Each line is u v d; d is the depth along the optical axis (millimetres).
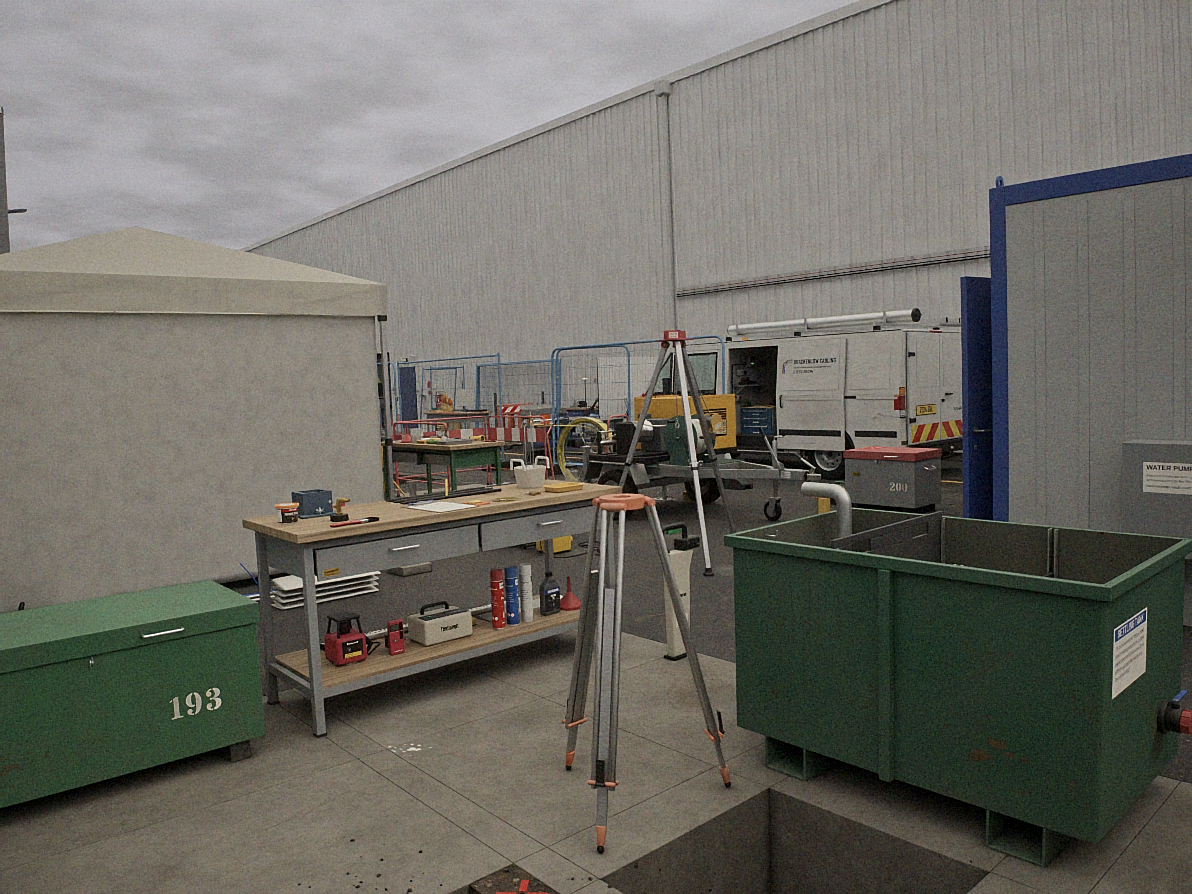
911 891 2627
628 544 7683
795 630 3044
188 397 6147
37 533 5534
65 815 2944
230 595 3533
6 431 5398
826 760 3139
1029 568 3187
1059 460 5068
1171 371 4581
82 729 2996
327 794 3088
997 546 3274
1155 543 2856
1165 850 2466
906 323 11959
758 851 3002
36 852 2692
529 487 4749
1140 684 2510
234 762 3376
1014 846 2539
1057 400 5051
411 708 3918
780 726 3124
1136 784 2532
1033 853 2493
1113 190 4725
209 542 6270
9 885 2497
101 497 5783
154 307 5912
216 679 3309
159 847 2727
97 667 3027
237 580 6413
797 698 3058
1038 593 2397
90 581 5748
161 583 6056
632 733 3556
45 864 2620
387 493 9462
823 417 11639
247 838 2781
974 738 2568
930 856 2571
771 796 3024
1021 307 5168
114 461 5832
